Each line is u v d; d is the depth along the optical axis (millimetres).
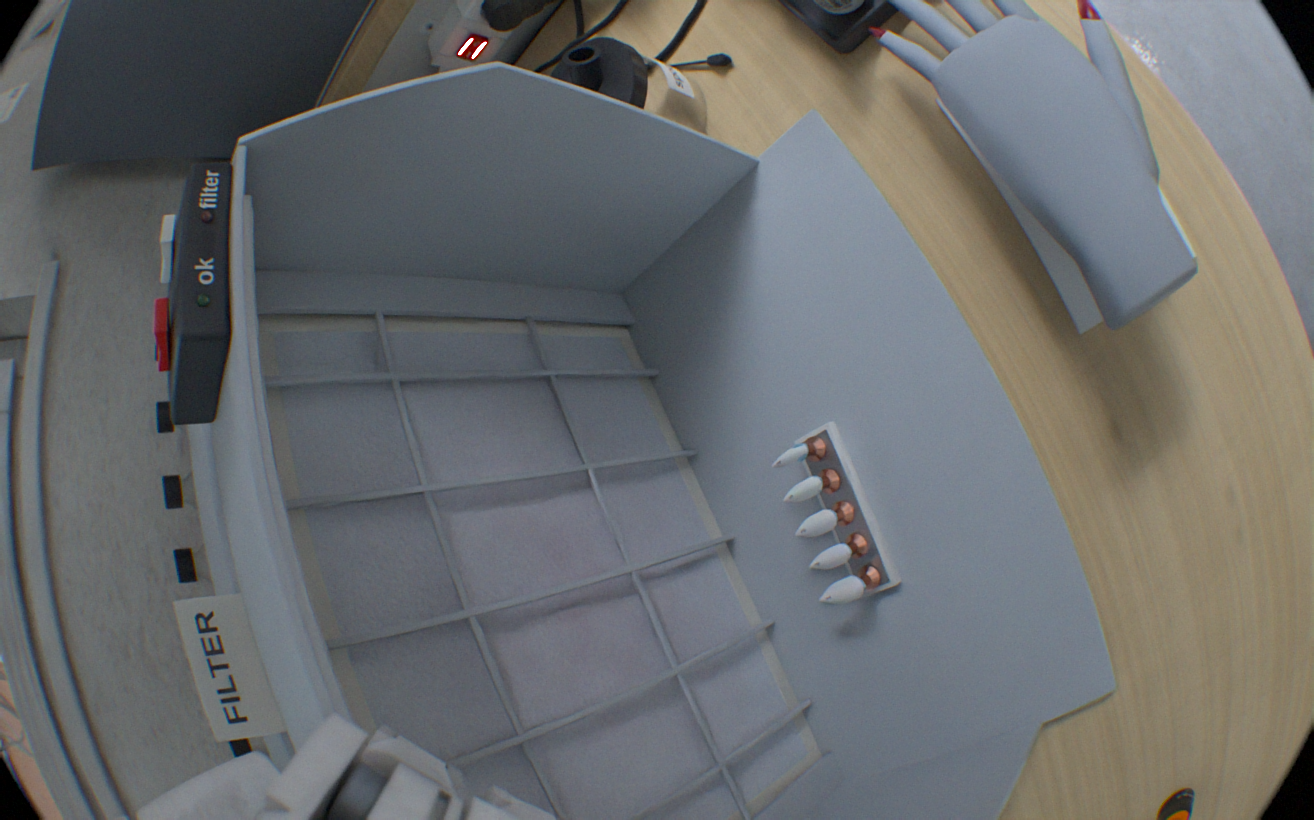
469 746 234
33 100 303
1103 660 238
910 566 322
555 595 307
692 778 293
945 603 307
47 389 315
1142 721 217
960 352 300
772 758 333
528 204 328
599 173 329
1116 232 187
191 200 177
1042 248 265
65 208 368
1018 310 283
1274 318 164
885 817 255
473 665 258
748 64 383
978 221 294
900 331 322
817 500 362
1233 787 129
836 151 338
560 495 343
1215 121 555
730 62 389
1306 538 139
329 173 242
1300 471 150
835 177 341
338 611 231
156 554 355
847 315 343
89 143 349
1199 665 194
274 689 180
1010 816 269
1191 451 214
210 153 495
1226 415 196
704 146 340
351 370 294
